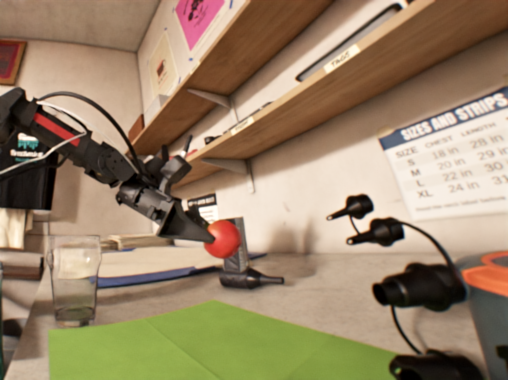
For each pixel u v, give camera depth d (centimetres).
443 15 13.9
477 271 5.1
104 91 208.5
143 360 16.6
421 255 21.4
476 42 15.6
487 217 14.7
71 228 152.5
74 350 18.7
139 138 137.1
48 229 148.0
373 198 33.8
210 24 106.1
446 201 20.3
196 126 120.1
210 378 12.6
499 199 13.6
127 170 39.5
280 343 15.0
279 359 12.7
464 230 17.2
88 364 16.1
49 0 171.8
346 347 11.1
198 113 107.7
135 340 20.9
